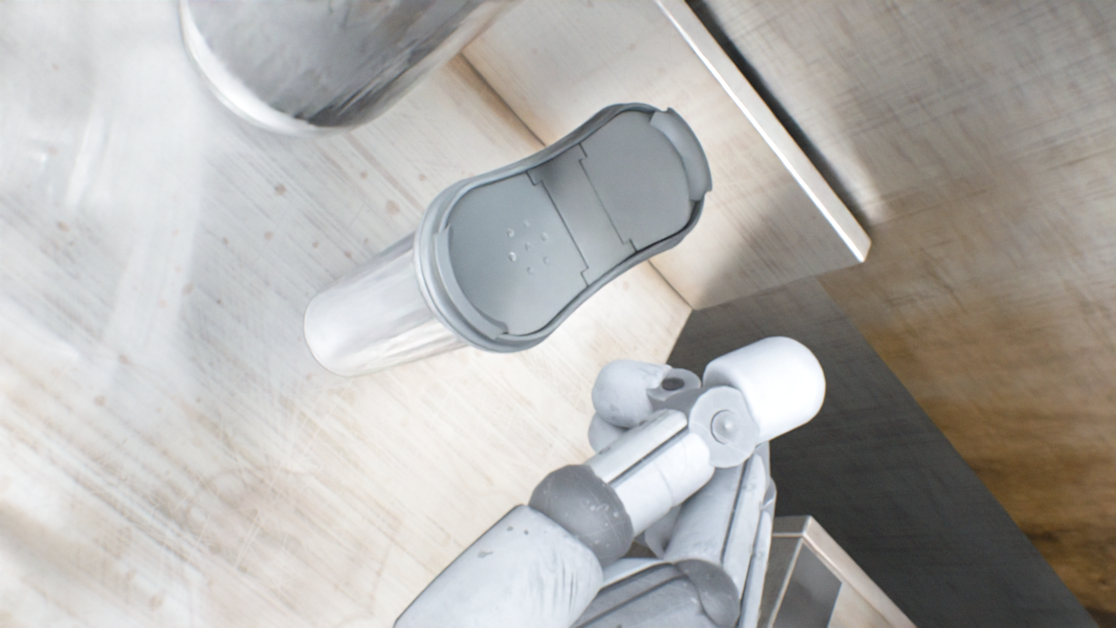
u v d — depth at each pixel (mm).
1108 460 428
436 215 253
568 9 360
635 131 307
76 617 271
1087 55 300
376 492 338
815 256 396
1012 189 350
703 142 378
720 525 162
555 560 145
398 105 380
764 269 417
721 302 448
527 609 140
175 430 299
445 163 388
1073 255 358
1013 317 395
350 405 339
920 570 577
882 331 438
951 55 322
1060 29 298
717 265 429
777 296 454
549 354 401
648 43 355
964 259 385
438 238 245
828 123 366
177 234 313
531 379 392
